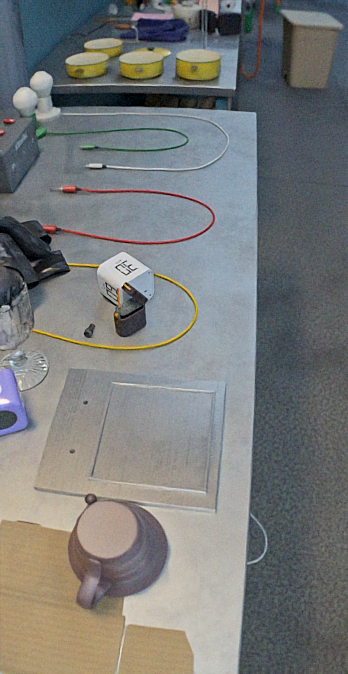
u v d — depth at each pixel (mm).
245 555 519
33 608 474
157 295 793
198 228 911
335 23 3133
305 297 1947
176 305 778
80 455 594
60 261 838
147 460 590
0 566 504
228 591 492
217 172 1049
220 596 489
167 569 510
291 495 1399
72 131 1204
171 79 1454
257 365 1724
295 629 1139
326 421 1566
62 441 607
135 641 454
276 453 1494
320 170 2626
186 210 951
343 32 4872
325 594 1197
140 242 879
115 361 705
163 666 436
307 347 1775
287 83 3567
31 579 496
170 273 828
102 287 768
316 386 1660
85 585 442
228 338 732
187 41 1766
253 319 757
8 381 607
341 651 1090
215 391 651
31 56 1598
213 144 1140
